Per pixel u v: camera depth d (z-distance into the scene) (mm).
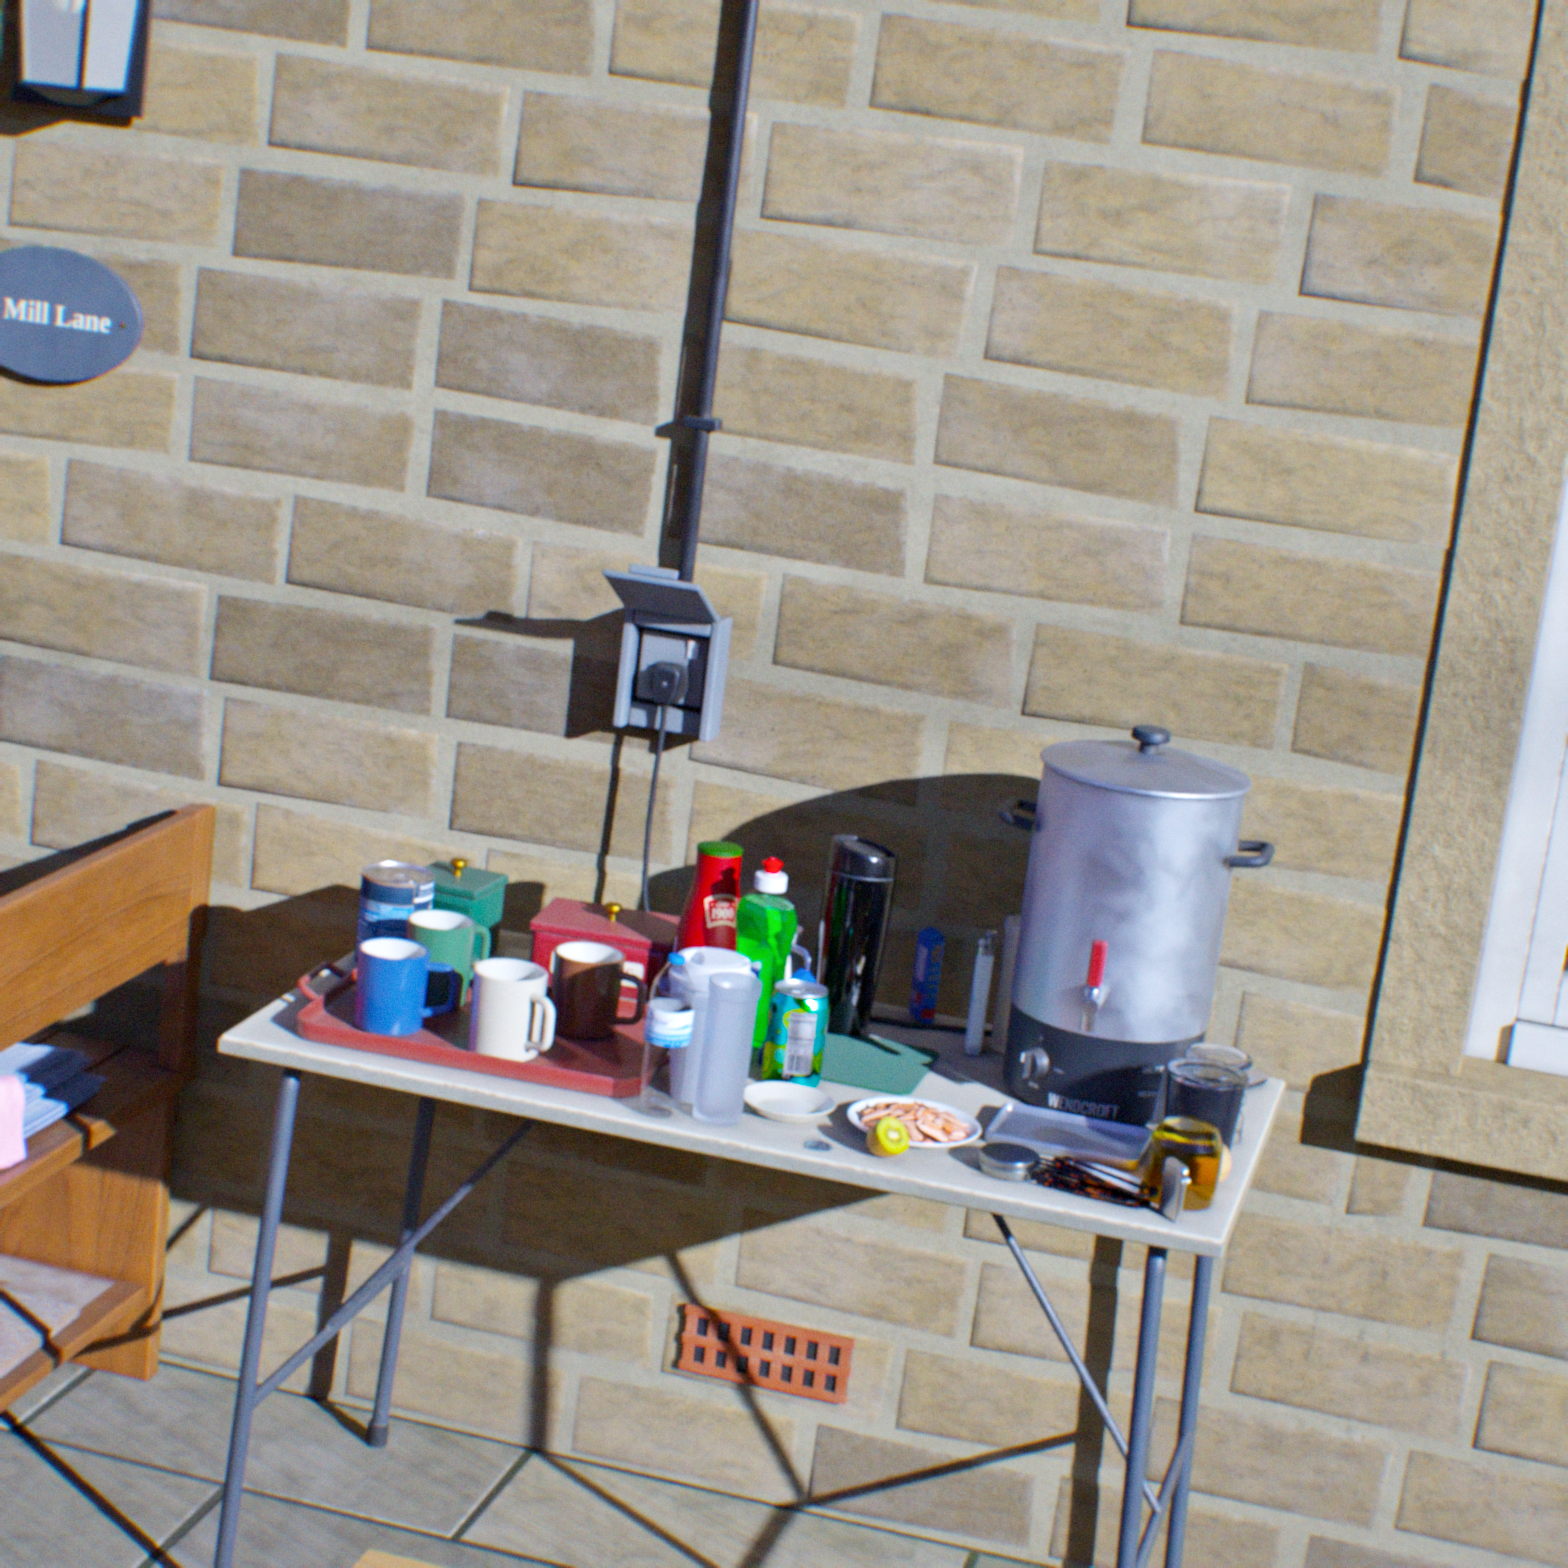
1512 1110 3764
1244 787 3548
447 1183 4188
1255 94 3636
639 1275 4150
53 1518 3884
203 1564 3824
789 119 3778
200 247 3999
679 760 3984
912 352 3799
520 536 3974
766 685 3934
